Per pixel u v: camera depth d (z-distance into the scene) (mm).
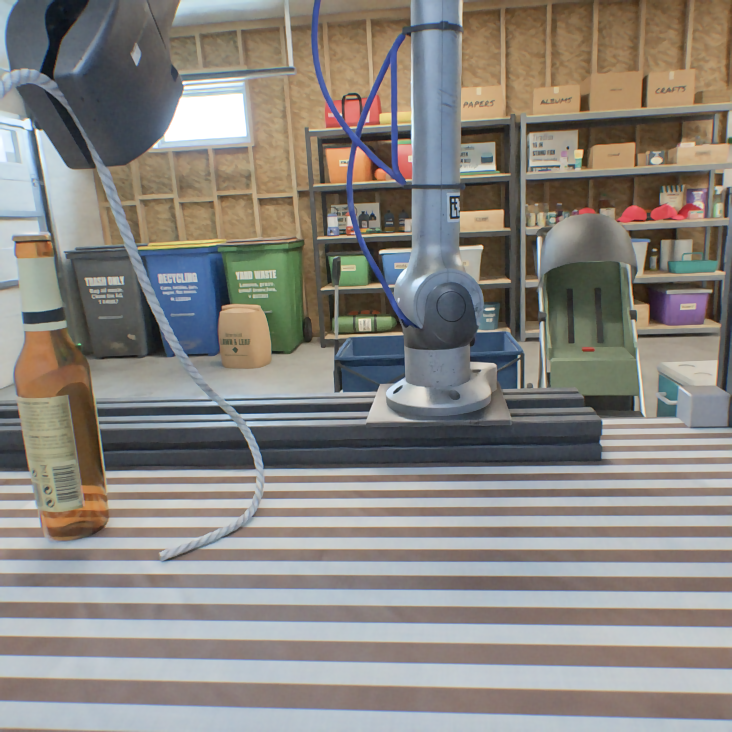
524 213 5202
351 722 277
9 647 340
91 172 6019
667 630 328
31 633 351
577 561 397
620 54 5453
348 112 5260
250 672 312
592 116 4974
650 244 5814
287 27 4742
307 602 368
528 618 343
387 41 5601
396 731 271
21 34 335
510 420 542
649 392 3775
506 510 471
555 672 302
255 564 412
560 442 561
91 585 397
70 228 5660
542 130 5532
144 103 371
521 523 450
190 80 4901
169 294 5379
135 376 4874
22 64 326
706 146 4986
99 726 282
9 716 291
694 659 306
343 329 5660
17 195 4896
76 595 386
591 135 5551
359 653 322
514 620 342
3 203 4739
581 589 367
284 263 5219
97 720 286
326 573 397
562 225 2929
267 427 574
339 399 650
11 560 433
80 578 405
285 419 597
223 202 6087
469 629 336
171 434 584
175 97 416
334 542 436
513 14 5455
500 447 560
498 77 5588
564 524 445
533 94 5036
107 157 363
